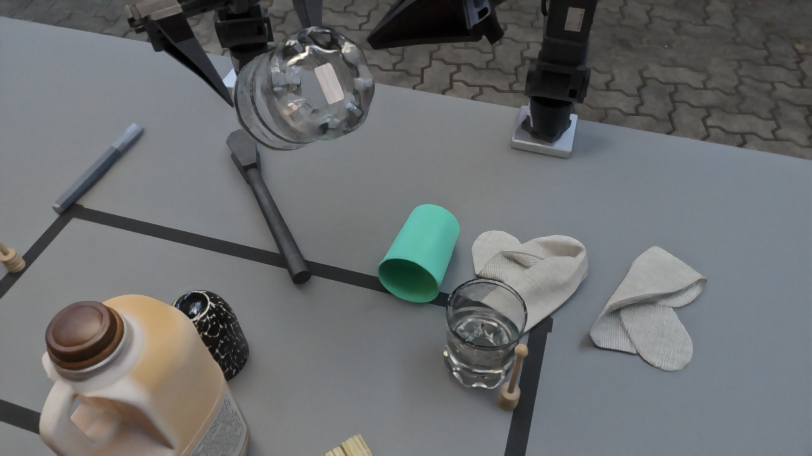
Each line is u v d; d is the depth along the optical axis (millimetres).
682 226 789
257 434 614
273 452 602
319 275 744
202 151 894
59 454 406
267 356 672
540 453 599
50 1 2663
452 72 2291
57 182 855
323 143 903
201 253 768
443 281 736
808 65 2292
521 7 2589
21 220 808
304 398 639
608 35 2441
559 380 649
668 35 2435
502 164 869
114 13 2592
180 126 932
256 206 821
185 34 463
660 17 2533
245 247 774
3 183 855
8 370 664
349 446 592
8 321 705
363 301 718
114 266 756
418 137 910
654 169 859
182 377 435
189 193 838
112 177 860
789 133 2039
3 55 1064
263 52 944
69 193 816
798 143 2008
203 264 757
